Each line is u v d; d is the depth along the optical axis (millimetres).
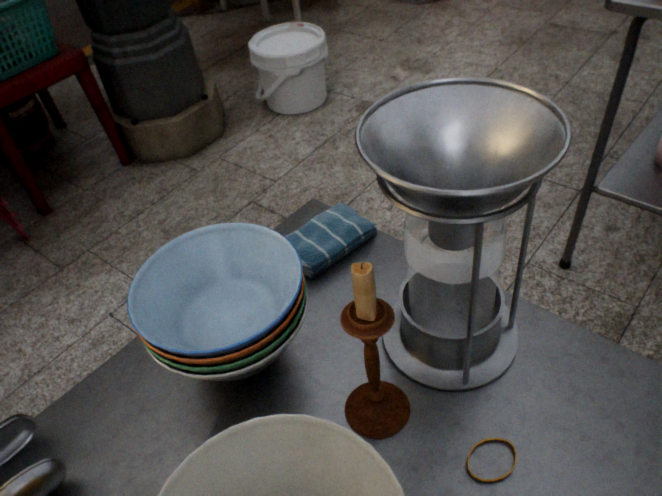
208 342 545
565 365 538
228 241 584
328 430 442
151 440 532
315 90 2333
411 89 461
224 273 592
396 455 495
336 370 563
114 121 2187
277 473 461
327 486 453
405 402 525
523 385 528
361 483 431
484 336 515
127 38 1970
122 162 2247
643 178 1398
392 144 455
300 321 524
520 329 572
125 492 499
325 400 541
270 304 568
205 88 2288
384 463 412
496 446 490
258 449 455
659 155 1410
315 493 460
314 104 2371
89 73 1991
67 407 569
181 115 2158
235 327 555
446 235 457
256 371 527
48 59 1924
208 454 441
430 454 492
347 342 586
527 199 400
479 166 464
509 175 441
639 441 478
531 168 421
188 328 559
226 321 562
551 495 456
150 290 548
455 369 540
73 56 1925
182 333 552
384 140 449
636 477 458
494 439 492
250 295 582
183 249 576
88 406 567
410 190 381
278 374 568
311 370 567
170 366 511
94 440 539
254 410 542
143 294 539
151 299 544
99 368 599
